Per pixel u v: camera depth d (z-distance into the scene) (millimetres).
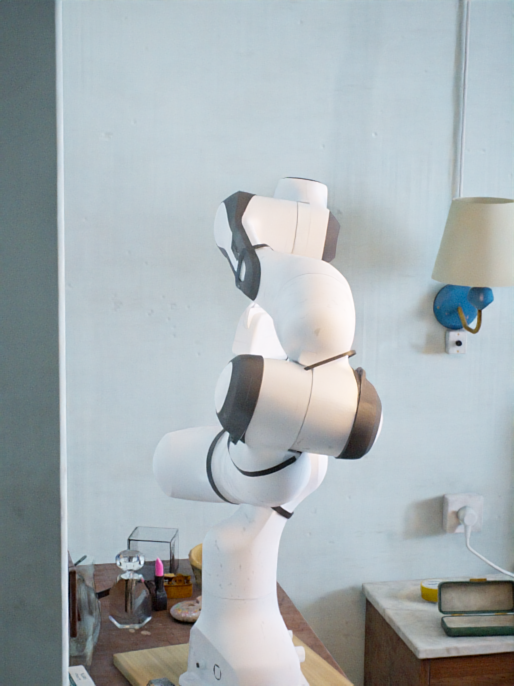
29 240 1841
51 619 1932
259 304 2330
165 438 2472
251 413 2144
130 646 2726
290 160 3586
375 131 3615
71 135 3475
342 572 3802
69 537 3646
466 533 3788
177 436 2463
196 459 2418
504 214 3482
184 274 3585
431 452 3792
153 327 3593
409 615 3603
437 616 3599
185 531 3700
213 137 3540
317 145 3593
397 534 3813
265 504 2250
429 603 3676
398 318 3711
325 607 3809
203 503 3696
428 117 3636
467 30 3606
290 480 2212
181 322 3605
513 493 3857
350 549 3795
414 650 3448
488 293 3556
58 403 1884
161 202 3543
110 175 3509
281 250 2470
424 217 3678
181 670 2588
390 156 3634
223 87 3524
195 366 3631
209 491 2417
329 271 2271
